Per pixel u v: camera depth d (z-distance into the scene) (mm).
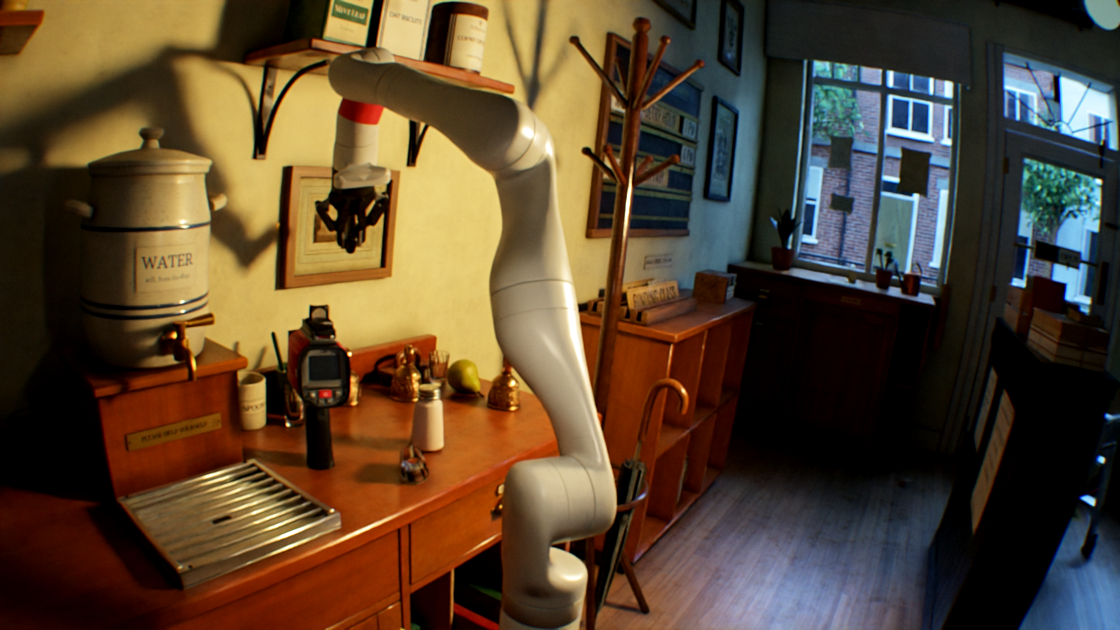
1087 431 1229
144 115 847
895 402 3684
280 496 799
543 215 740
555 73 1858
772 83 3865
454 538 1024
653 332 2054
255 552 660
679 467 2432
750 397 3731
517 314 673
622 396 2149
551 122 1894
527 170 763
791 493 2995
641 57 1579
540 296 675
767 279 3596
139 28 781
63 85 686
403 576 922
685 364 2377
